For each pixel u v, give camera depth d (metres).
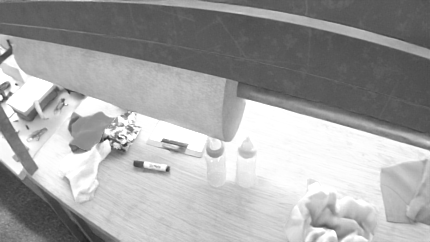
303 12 0.161
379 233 0.647
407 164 0.780
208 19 0.235
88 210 0.750
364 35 0.277
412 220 0.645
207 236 0.692
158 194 0.791
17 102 1.231
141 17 0.265
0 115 0.685
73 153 0.913
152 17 0.259
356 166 0.818
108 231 0.703
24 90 1.308
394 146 0.863
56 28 0.338
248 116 1.016
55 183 0.820
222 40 0.242
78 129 0.985
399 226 0.651
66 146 0.942
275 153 0.883
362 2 0.140
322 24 0.296
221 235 0.692
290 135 0.936
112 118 1.012
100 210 0.751
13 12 0.367
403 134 0.333
